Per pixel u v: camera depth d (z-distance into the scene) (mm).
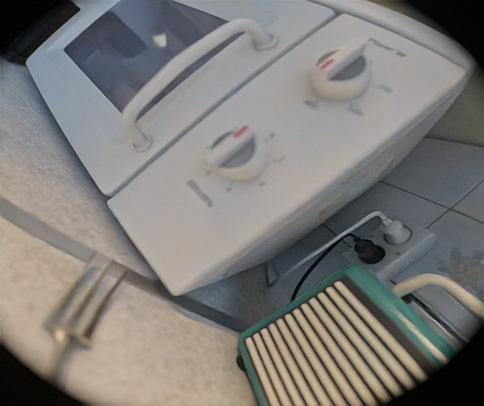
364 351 130
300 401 129
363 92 164
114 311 149
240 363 184
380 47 169
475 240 295
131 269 195
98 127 249
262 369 159
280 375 150
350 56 143
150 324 161
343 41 180
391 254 334
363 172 214
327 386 127
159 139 217
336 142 166
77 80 295
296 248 519
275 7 210
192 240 185
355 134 163
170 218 196
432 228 353
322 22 193
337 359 136
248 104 195
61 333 105
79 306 129
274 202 171
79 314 125
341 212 511
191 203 192
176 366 144
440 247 324
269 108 188
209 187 190
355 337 139
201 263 179
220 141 169
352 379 122
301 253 499
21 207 160
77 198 221
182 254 186
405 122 154
